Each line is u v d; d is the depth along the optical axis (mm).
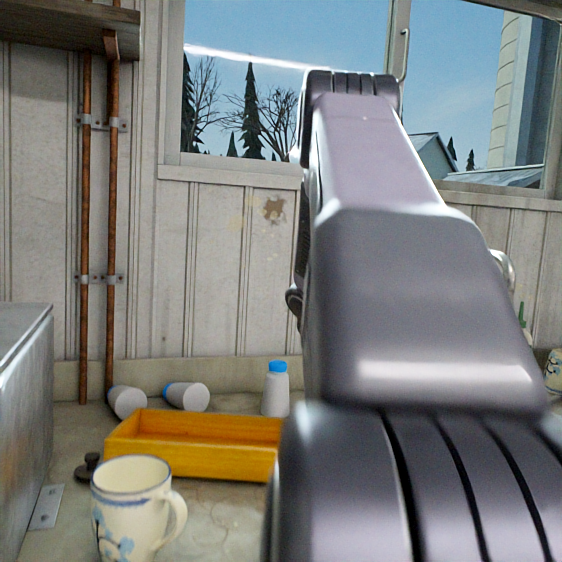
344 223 194
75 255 1007
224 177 1069
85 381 1009
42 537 609
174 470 746
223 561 588
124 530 533
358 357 146
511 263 920
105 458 745
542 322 1398
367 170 256
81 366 1001
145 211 1040
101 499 533
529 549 97
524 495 107
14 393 530
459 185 1412
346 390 142
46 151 970
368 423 125
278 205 1124
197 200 1065
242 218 1102
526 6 1397
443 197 1236
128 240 1037
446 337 153
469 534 98
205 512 681
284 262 1146
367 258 177
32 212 977
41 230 986
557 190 1508
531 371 148
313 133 353
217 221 1087
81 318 989
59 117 968
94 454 746
